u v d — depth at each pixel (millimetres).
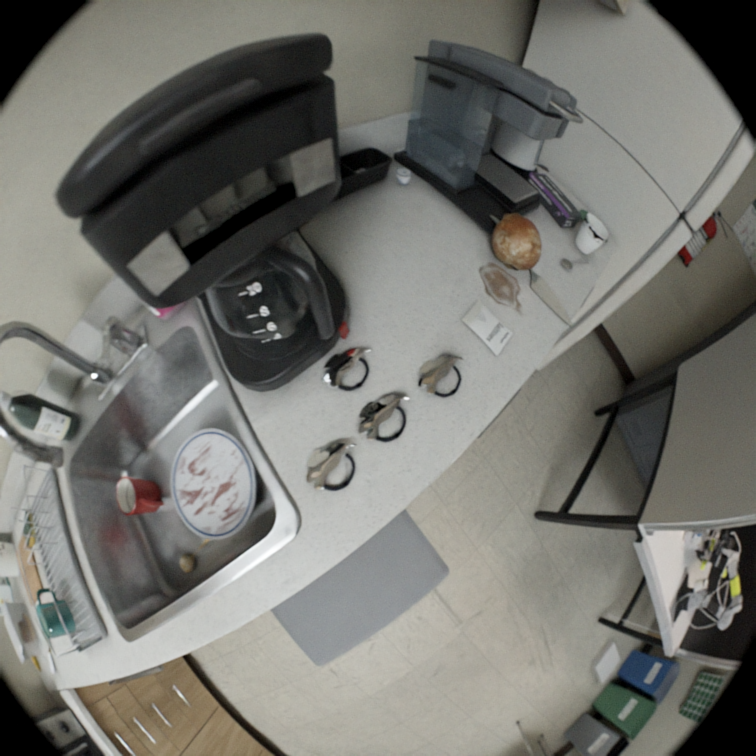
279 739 708
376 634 983
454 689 858
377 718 806
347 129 428
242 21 130
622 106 207
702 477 275
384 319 397
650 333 1002
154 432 508
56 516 267
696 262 478
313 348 339
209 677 826
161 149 68
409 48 303
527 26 231
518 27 242
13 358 169
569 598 974
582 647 841
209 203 111
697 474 302
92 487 366
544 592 1005
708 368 393
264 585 289
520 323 401
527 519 1132
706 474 262
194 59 147
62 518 263
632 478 1155
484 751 635
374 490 329
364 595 1037
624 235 481
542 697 753
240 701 793
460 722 765
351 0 162
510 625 964
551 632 919
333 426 352
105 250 88
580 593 974
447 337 390
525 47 319
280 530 311
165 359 414
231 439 458
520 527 1122
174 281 134
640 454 1111
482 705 799
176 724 381
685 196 196
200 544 459
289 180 134
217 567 443
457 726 755
